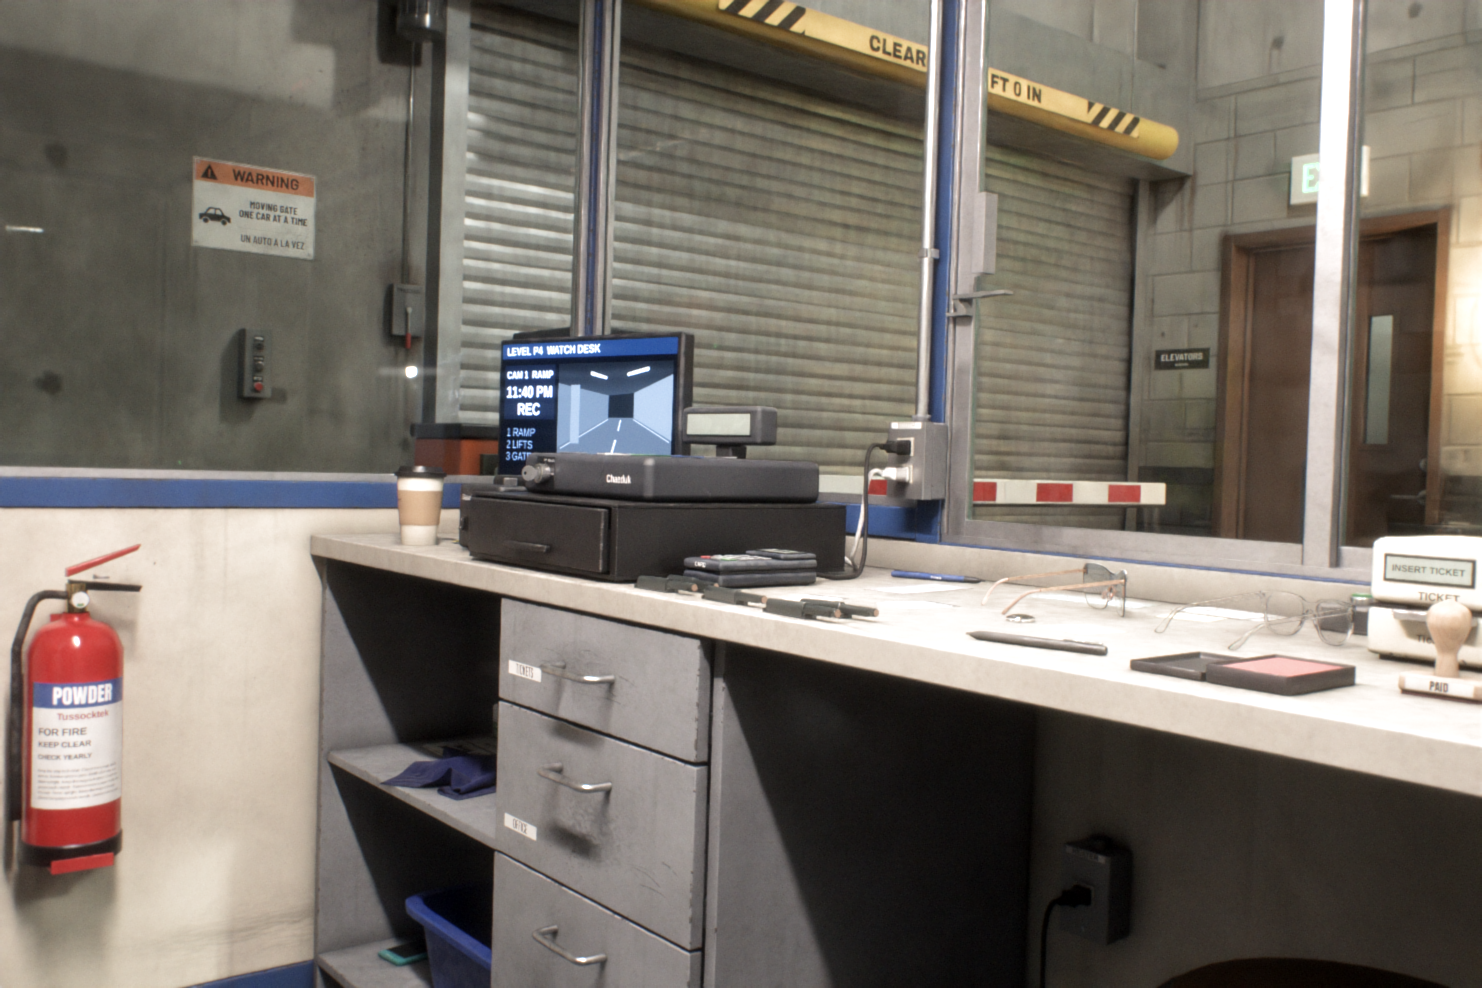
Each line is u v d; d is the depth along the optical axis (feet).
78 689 6.748
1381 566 3.975
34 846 6.738
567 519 5.786
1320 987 3.824
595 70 9.208
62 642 6.741
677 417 7.660
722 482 6.042
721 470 6.036
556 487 6.383
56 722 6.719
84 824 6.790
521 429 8.517
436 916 7.365
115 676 6.917
